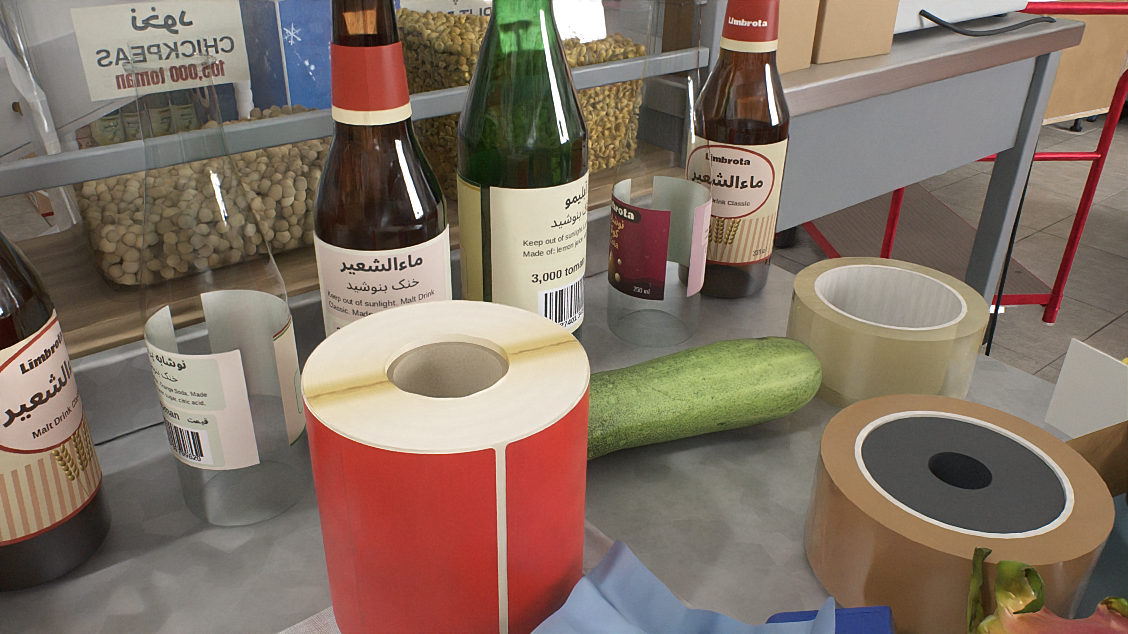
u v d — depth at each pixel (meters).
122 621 0.342
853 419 0.381
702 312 0.576
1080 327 2.219
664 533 0.391
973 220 2.848
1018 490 0.342
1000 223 1.226
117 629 0.339
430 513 0.279
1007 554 0.310
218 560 0.372
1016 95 1.126
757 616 0.350
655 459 0.438
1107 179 3.226
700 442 0.451
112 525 0.390
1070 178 3.228
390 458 0.271
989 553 0.302
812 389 0.447
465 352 0.330
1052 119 3.495
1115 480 0.405
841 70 0.845
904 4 0.949
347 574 0.309
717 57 0.715
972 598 0.305
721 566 0.374
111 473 0.422
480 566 0.292
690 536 0.390
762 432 0.459
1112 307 2.319
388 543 0.288
